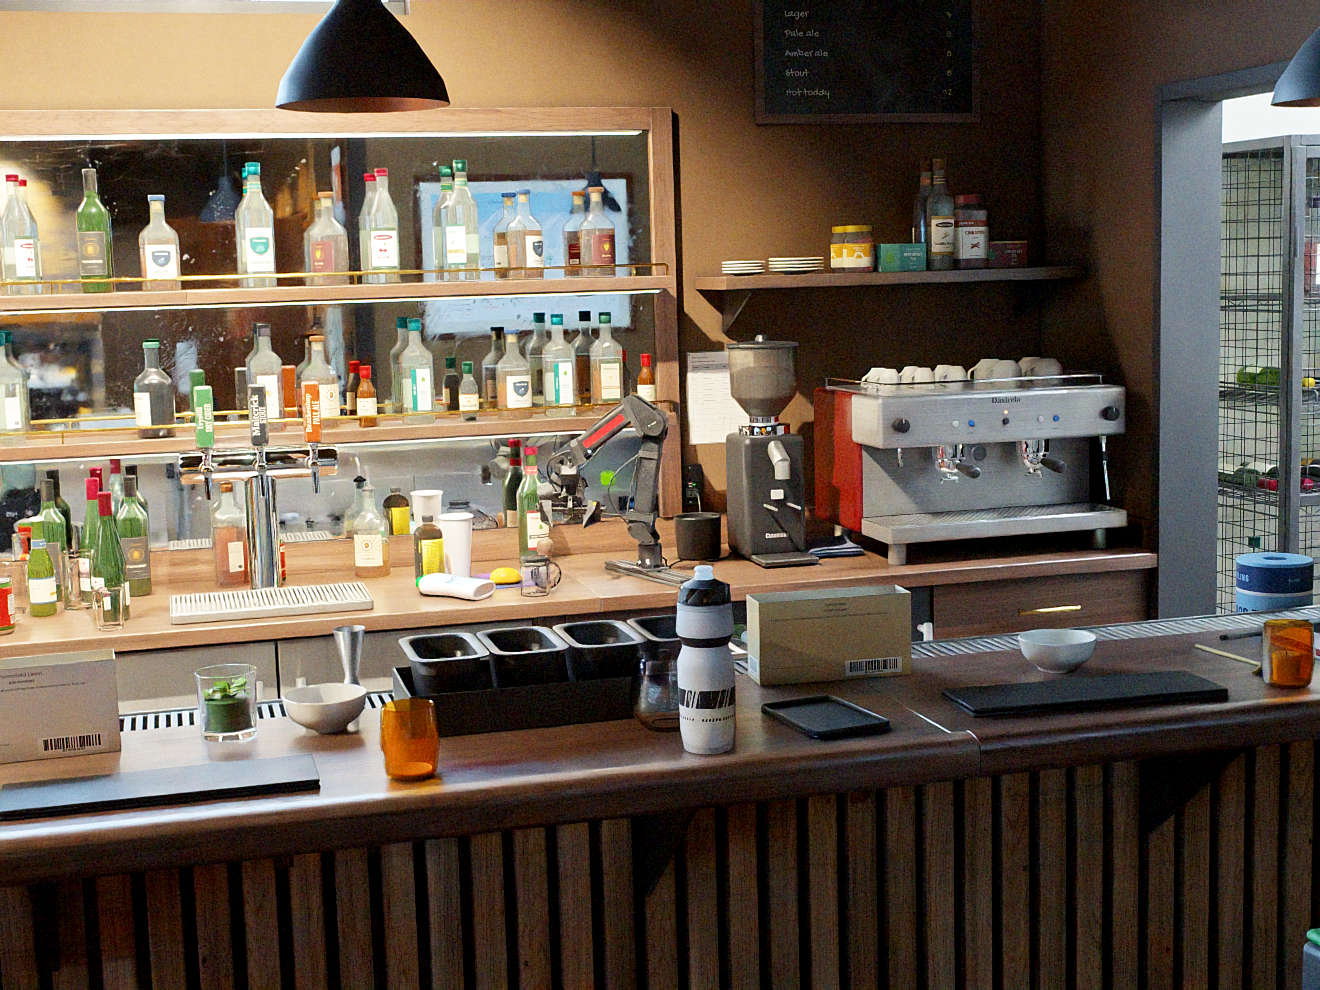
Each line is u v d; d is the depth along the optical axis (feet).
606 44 15.492
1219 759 8.230
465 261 14.813
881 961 8.722
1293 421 15.382
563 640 8.091
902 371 15.639
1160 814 8.764
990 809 8.704
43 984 7.658
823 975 8.567
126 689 13.041
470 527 14.697
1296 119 17.387
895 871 8.605
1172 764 8.628
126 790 6.959
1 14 14.171
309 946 7.876
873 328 16.464
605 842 8.190
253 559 14.172
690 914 8.345
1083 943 8.933
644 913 8.331
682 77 15.706
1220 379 17.500
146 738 7.901
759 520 15.129
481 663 8.397
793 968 8.520
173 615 13.152
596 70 15.495
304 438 13.873
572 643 8.016
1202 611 15.237
